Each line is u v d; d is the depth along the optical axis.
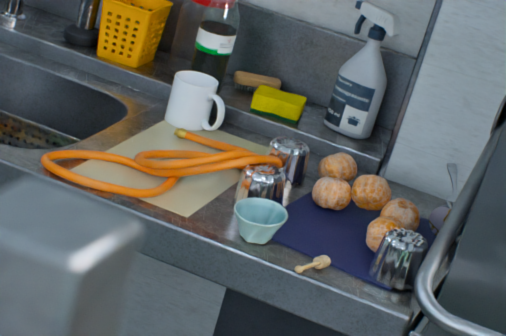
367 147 2.315
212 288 2.744
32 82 2.434
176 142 2.210
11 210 0.248
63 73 2.413
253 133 2.342
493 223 1.660
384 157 2.267
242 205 1.914
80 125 2.421
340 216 2.062
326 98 2.467
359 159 2.287
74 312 0.241
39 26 2.543
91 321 0.252
